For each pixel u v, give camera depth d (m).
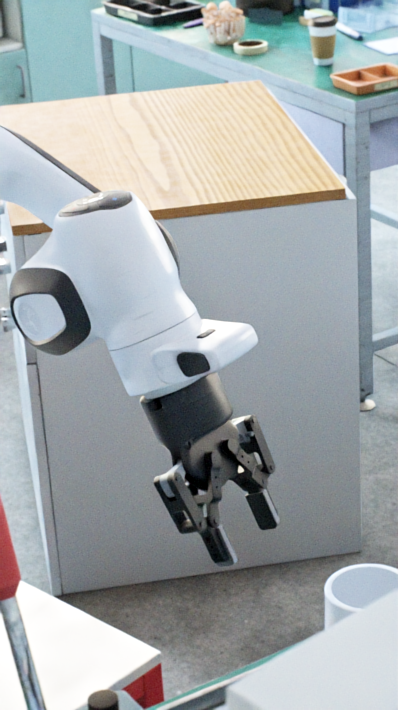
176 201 2.912
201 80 5.830
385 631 0.807
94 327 1.447
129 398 3.027
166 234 1.543
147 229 1.417
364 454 3.631
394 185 5.246
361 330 3.734
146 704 1.845
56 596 3.182
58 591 3.175
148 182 3.015
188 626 3.063
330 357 3.066
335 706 0.755
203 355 1.390
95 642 1.862
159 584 3.200
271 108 3.405
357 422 3.136
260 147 3.169
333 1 4.221
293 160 3.085
